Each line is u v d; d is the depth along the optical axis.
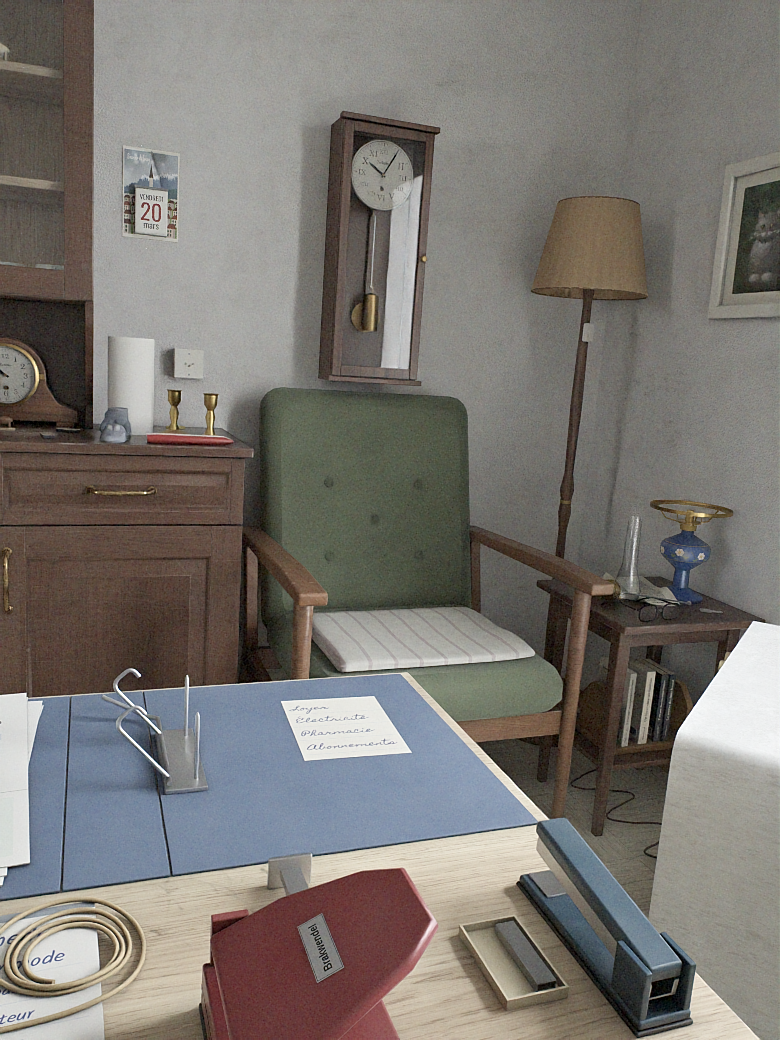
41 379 2.001
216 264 2.216
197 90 2.117
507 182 2.443
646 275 2.452
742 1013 0.832
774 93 1.995
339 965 0.391
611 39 2.463
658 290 2.400
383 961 0.385
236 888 0.558
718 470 2.172
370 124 2.139
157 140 2.109
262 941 0.422
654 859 1.928
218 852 0.593
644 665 2.077
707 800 0.823
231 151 2.173
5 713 0.779
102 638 1.858
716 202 2.179
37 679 1.833
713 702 0.928
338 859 0.598
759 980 0.819
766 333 2.018
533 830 0.654
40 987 0.450
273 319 2.295
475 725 1.890
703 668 2.225
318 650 1.908
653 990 0.468
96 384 2.176
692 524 2.060
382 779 0.712
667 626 1.880
